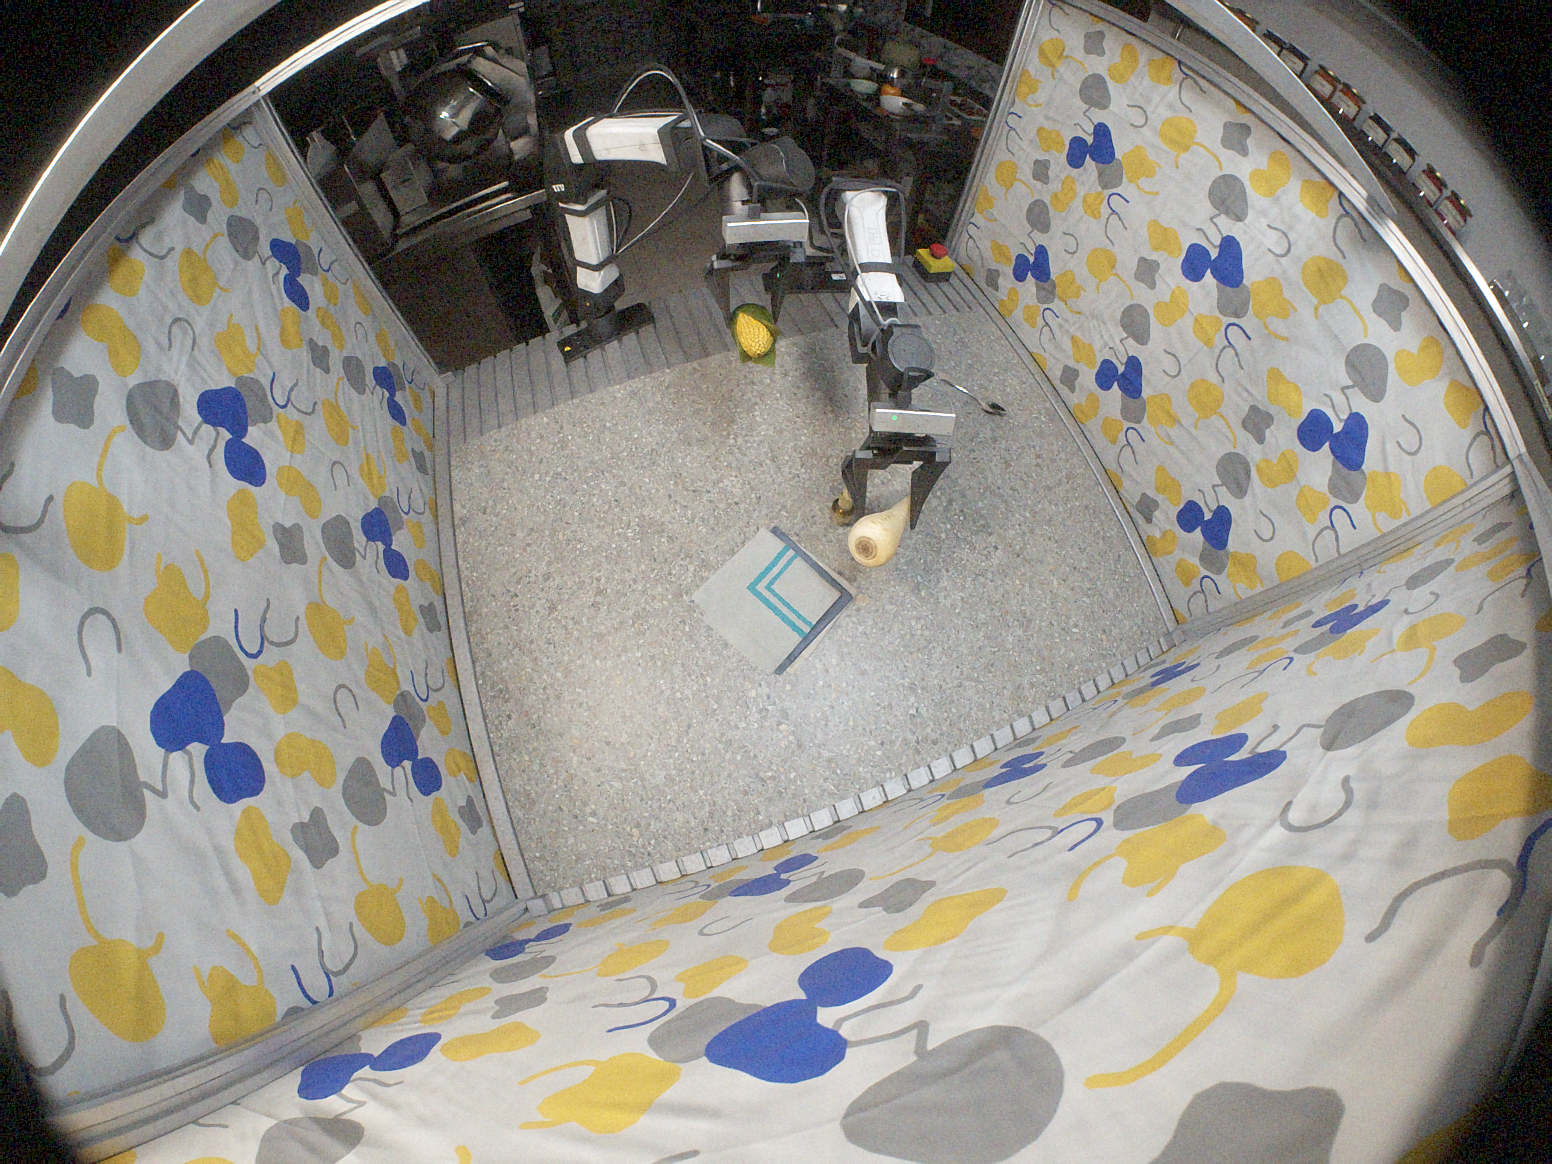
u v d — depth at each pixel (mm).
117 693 140
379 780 442
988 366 894
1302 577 446
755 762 690
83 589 117
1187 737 318
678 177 2311
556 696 707
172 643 205
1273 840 132
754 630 729
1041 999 140
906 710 713
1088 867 226
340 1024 213
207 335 240
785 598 740
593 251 658
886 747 699
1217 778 223
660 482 801
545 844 649
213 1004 122
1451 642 97
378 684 501
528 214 1035
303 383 424
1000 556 781
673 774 683
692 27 2670
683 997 259
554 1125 133
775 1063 165
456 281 1165
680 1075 169
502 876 621
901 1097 118
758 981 258
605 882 652
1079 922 179
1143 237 511
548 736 691
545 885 632
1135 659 751
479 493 794
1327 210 189
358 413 562
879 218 524
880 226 526
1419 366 166
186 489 233
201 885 166
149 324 156
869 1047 157
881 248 532
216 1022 116
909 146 1108
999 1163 71
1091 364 768
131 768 138
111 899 82
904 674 727
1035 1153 69
